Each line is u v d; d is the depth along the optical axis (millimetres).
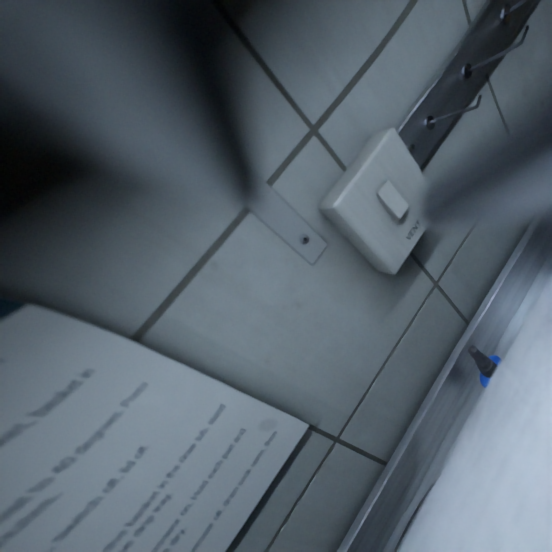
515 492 146
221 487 264
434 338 398
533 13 381
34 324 187
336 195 258
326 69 257
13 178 184
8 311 183
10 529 206
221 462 259
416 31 298
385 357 355
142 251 212
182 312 231
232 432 259
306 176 264
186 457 243
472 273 415
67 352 195
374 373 350
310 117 257
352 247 302
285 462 306
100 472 217
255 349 267
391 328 352
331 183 277
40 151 186
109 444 215
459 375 414
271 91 237
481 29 329
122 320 213
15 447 196
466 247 398
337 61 261
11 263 187
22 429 195
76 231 195
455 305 409
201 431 245
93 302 204
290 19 237
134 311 215
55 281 195
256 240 251
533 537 135
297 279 276
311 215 272
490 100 371
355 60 269
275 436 283
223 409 252
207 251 234
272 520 311
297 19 240
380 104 290
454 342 422
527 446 154
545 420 155
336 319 307
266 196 247
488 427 169
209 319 242
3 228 185
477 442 168
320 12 248
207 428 247
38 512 209
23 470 200
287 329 280
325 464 335
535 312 189
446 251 379
